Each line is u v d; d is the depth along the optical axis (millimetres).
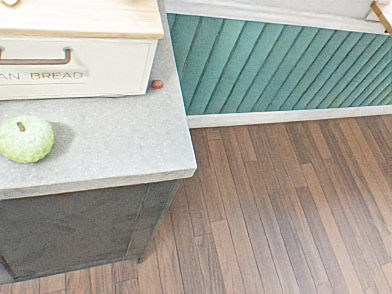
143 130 693
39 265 969
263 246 1558
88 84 649
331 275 1597
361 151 2216
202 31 1292
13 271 942
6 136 502
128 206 815
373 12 1539
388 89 2255
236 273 1432
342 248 1714
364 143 2276
